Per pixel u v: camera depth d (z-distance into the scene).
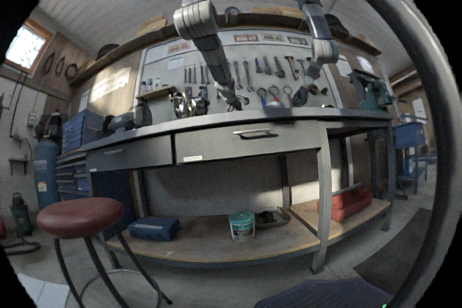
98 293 0.273
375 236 0.499
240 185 1.209
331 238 0.511
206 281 0.602
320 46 0.283
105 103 1.333
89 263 0.489
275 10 1.119
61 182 0.806
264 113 0.515
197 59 1.268
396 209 0.579
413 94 1.402
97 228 0.197
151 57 1.336
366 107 0.596
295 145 0.532
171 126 0.531
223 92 0.542
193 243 0.698
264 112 0.515
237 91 1.226
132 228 0.710
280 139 0.537
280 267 0.646
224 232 0.822
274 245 0.591
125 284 0.449
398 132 0.813
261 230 0.783
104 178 0.893
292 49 1.224
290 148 0.533
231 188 1.212
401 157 1.064
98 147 0.567
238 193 1.206
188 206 1.222
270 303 0.249
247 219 0.688
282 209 1.072
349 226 0.516
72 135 0.898
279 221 0.785
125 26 1.492
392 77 2.260
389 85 1.136
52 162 0.835
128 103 1.305
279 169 1.198
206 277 0.640
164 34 1.270
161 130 0.532
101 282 0.373
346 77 1.190
